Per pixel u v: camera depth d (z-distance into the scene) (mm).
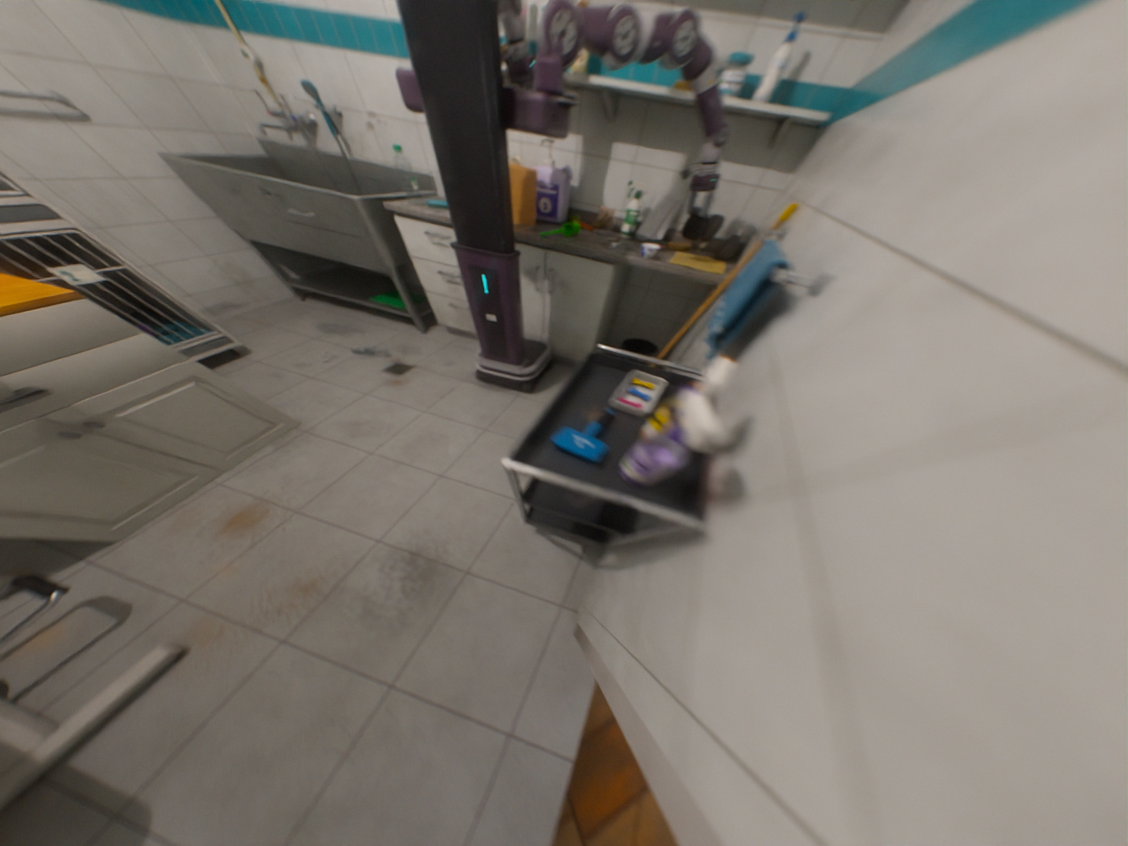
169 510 1004
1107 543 116
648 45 657
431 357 1824
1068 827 97
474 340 2030
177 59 1299
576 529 1022
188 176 1394
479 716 752
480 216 856
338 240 1464
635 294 1747
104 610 802
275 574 912
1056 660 114
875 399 253
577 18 605
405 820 628
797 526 267
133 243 1413
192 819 597
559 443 478
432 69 609
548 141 1135
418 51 591
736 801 201
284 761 662
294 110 1427
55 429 729
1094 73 209
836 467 257
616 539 724
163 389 881
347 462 1224
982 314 202
